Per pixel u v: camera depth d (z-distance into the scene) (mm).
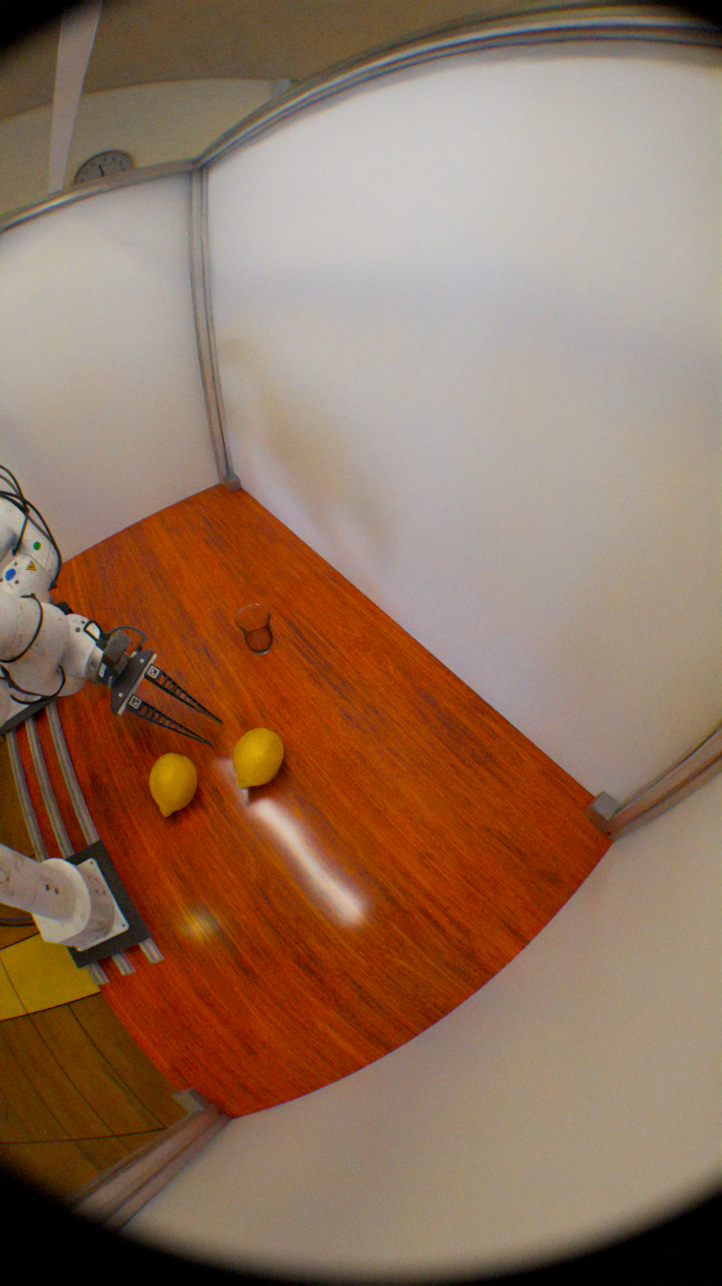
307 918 471
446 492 563
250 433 970
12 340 512
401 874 522
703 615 334
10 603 350
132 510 1056
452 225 314
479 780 623
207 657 775
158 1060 246
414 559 696
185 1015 327
